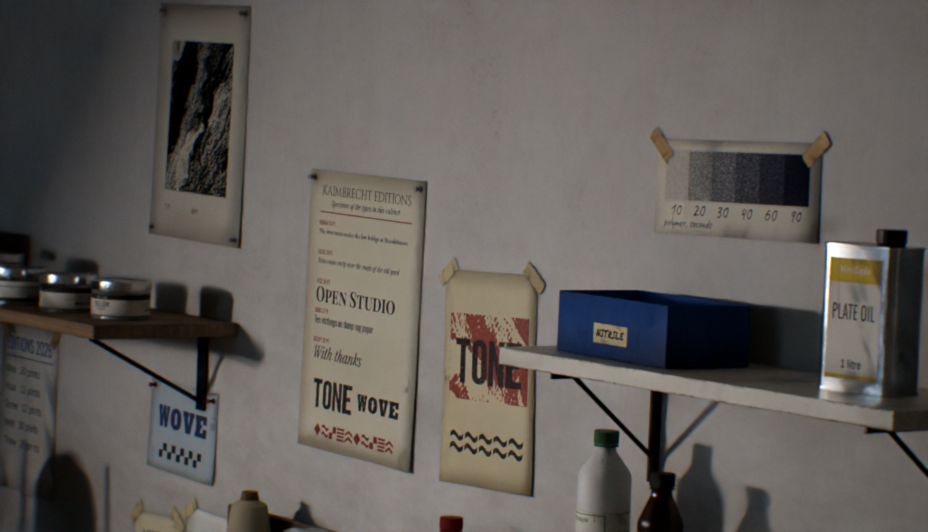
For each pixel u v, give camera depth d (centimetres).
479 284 382.9
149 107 456.6
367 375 404.9
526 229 374.6
